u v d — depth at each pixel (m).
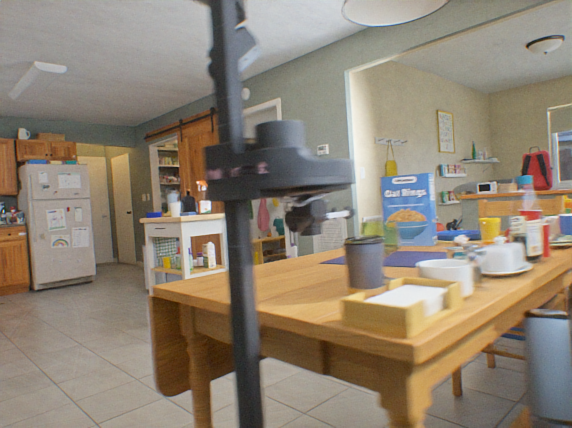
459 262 0.831
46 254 5.429
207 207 3.254
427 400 0.669
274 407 1.926
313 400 1.968
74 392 2.236
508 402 1.830
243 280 0.706
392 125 4.480
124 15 3.084
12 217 5.514
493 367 2.182
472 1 2.955
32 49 3.590
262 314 0.794
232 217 0.707
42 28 3.206
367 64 3.672
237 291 0.710
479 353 2.389
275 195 0.699
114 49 3.709
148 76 4.513
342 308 0.662
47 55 3.744
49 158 5.891
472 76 5.374
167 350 1.169
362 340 0.625
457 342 0.769
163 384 1.158
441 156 5.253
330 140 3.984
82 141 6.508
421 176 1.601
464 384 2.028
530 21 3.705
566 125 5.714
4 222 5.462
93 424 1.880
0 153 5.493
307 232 1.024
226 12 0.698
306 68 4.149
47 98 5.086
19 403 2.147
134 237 7.399
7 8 2.869
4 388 2.352
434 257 1.289
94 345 3.020
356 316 0.644
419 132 4.882
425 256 1.321
